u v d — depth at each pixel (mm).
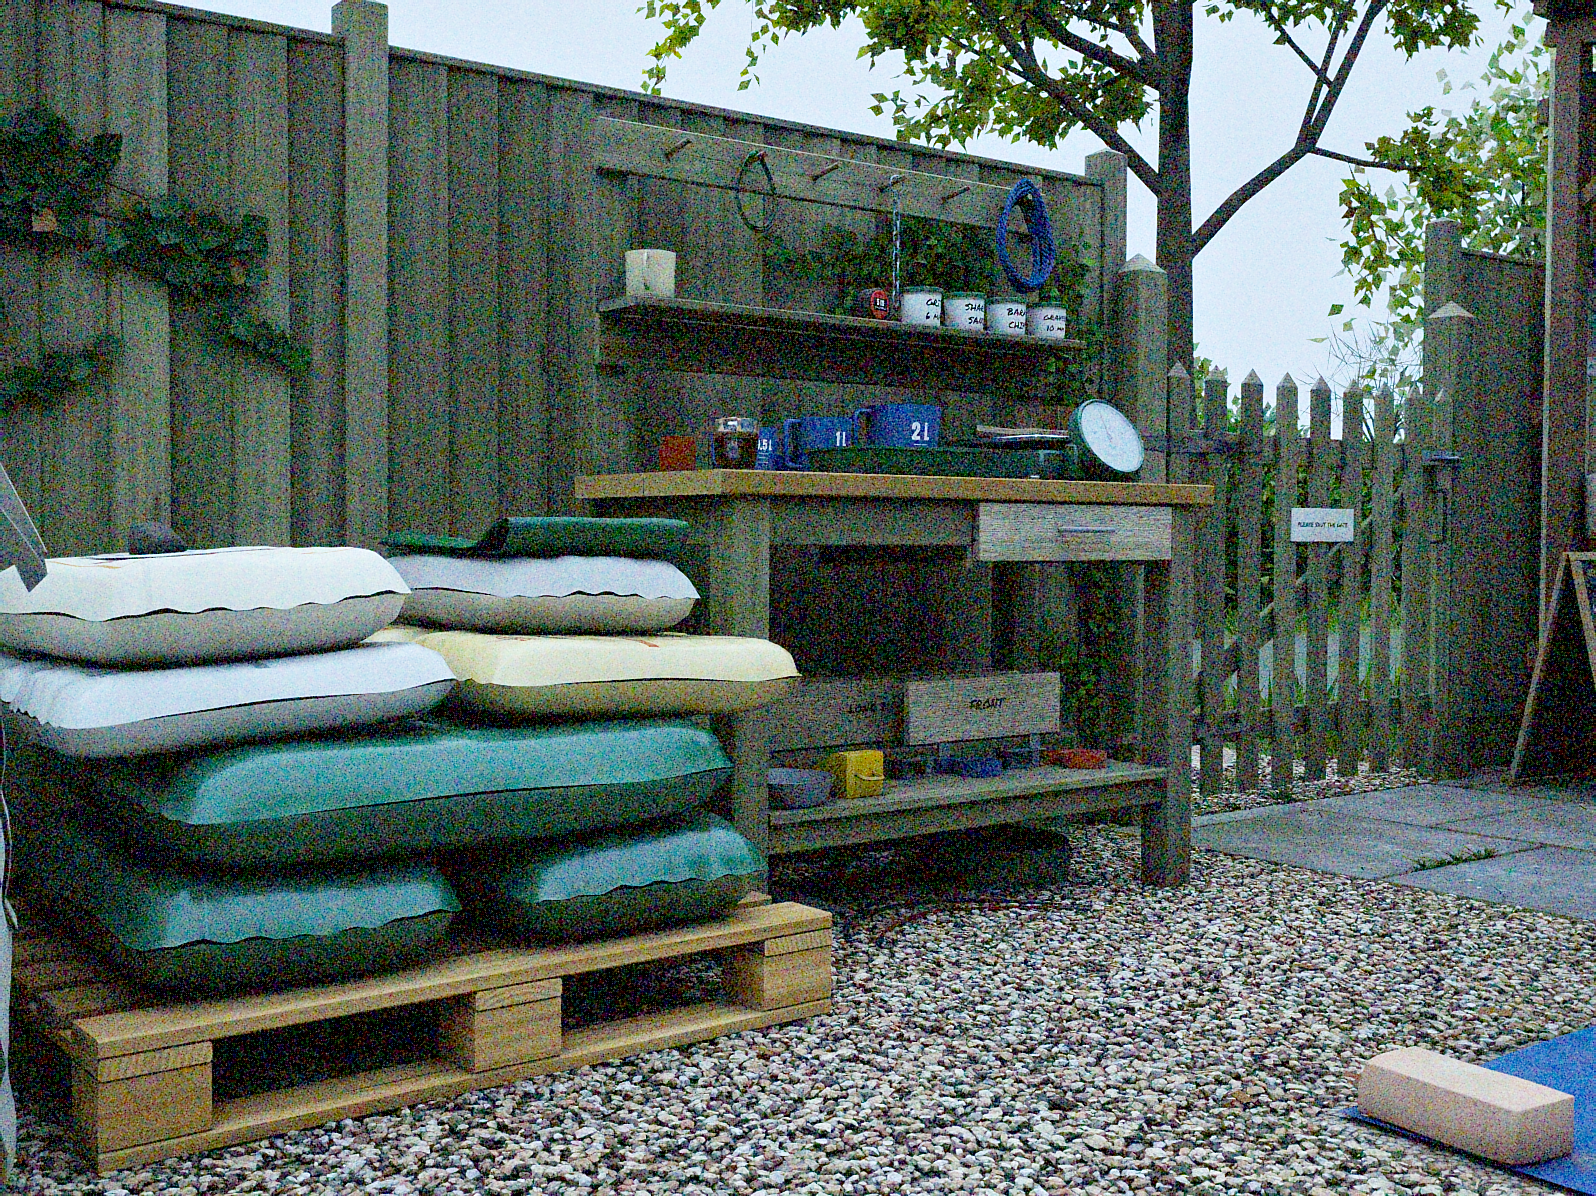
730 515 2661
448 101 3008
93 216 2643
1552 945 2848
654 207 3266
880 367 3356
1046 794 3110
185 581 1930
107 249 2626
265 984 1978
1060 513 3075
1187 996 2517
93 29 2637
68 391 2612
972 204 3491
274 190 2816
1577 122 4922
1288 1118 2005
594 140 2974
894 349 3377
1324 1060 2225
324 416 2887
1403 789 4625
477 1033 2071
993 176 3794
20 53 2577
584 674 2190
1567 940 2928
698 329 3096
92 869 2091
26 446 2598
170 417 2735
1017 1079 2140
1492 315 5009
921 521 2893
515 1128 1940
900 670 3666
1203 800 4391
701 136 3088
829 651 3548
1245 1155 1881
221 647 1960
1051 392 3882
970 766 3139
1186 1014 2430
